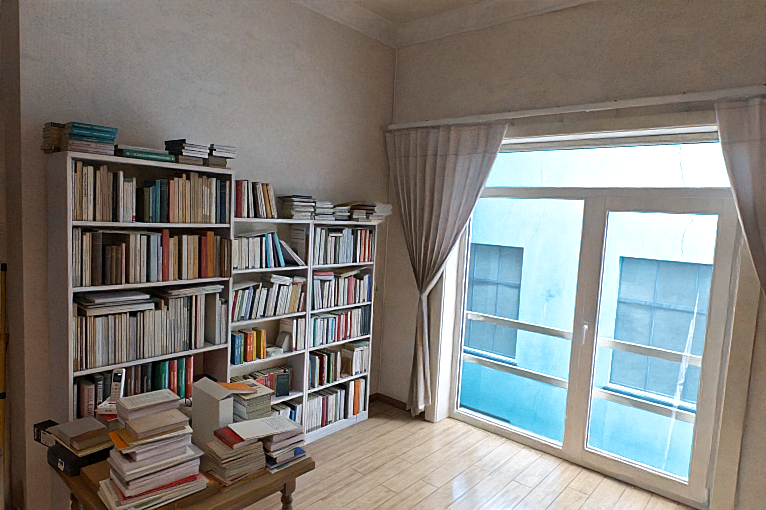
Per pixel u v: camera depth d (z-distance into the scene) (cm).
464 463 358.8
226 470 186.4
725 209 298.6
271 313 339.2
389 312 458.9
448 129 397.0
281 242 338.2
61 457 190.3
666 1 300.5
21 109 214.8
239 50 325.0
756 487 279.4
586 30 332.3
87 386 219.4
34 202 221.8
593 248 351.0
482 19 381.6
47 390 233.2
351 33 400.3
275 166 356.2
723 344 303.4
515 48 366.7
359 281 404.1
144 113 254.4
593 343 353.7
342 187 409.9
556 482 339.0
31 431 229.9
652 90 307.2
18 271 226.5
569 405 368.6
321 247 367.3
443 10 392.7
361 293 406.9
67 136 205.0
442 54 409.8
